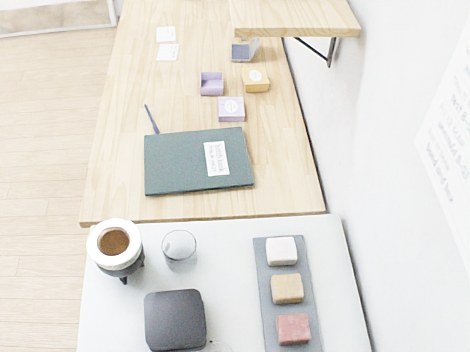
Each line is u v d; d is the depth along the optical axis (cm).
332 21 69.3
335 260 80.6
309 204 98.7
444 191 47.4
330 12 71.3
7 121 225.7
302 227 85.3
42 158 208.4
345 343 70.0
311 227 85.4
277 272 77.8
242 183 100.1
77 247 176.5
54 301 160.2
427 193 52.3
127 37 142.0
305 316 69.5
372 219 72.1
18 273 167.1
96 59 262.4
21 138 217.2
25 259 171.6
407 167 57.9
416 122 54.4
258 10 70.9
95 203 97.7
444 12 44.7
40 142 215.5
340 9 72.2
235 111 115.2
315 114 108.1
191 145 107.6
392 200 63.5
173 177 100.9
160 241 82.7
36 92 241.7
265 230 84.8
